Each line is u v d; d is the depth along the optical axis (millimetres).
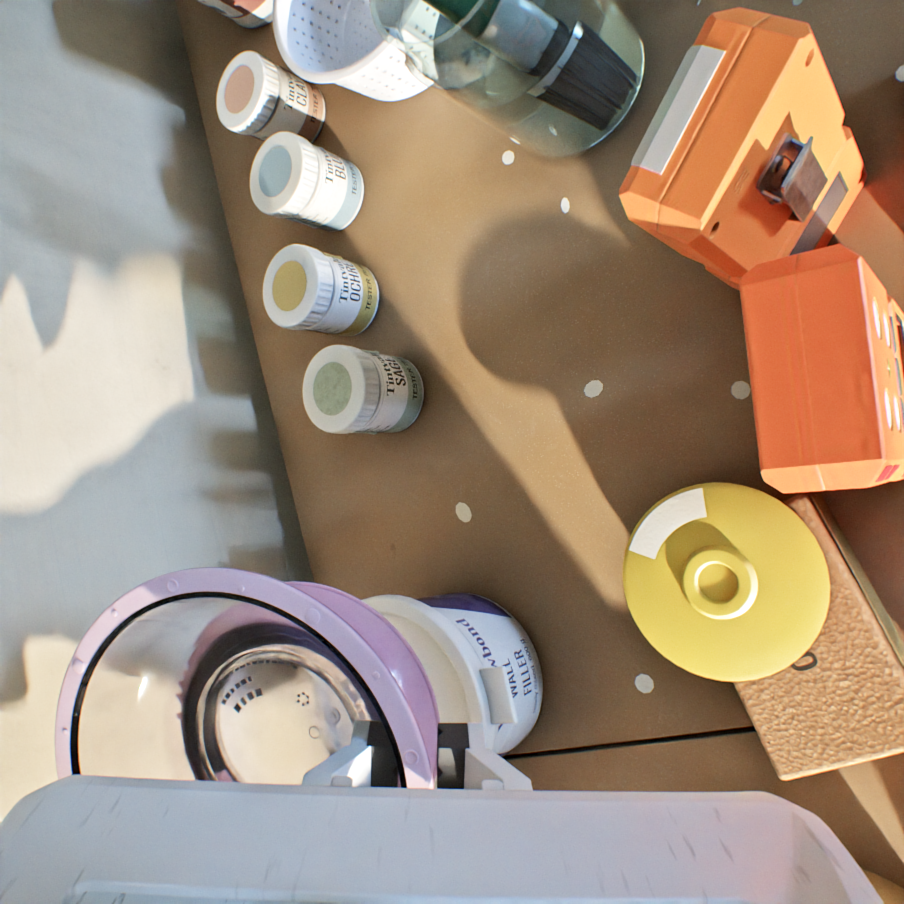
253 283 529
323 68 437
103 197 499
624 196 219
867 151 286
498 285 398
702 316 330
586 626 368
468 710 329
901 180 279
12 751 342
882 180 283
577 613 371
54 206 466
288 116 459
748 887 149
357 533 467
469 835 164
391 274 446
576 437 370
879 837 286
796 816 169
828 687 275
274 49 513
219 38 553
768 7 308
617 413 356
